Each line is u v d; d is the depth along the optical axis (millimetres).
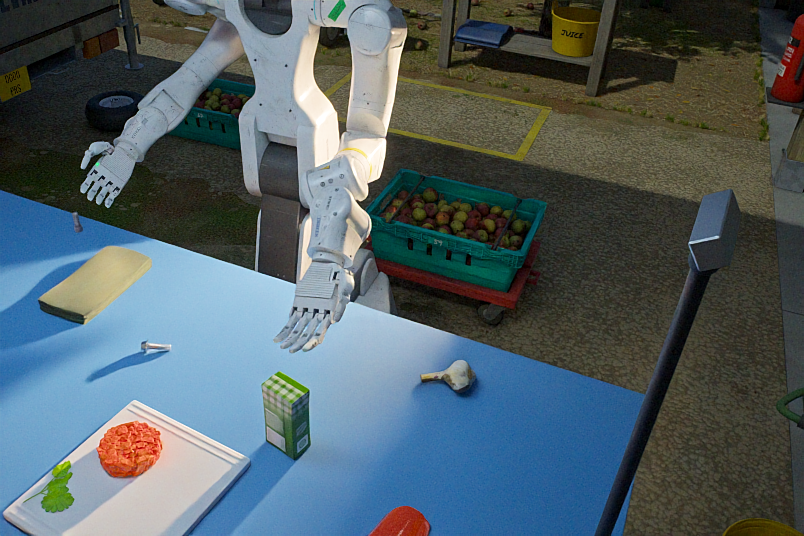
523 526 1054
